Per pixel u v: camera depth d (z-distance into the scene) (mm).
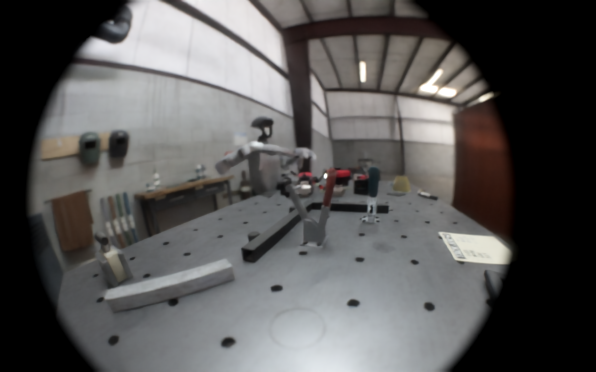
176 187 1485
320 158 8300
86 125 809
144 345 95
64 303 95
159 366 78
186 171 2047
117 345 81
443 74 3905
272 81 4152
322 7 2816
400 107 8371
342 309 152
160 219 1730
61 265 623
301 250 303
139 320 126
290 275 233
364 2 2146
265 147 803
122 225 1233
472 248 156
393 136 9325
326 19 3297
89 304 117
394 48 3907
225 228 443
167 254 302
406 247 240
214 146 2448
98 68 712
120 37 498
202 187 1838
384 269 202
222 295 195
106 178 1103
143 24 955
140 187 1480
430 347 65
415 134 8352
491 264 102
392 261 215
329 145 10703
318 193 795
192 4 1397
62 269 606
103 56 753
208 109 2233
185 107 1869
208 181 1855
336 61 6488
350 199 632
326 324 136
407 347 78
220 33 2217
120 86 1007
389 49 4120
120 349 79
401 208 452
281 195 816
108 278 171
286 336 129
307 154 994
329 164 10538
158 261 271
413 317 106
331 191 285
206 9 1672
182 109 1834
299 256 283
